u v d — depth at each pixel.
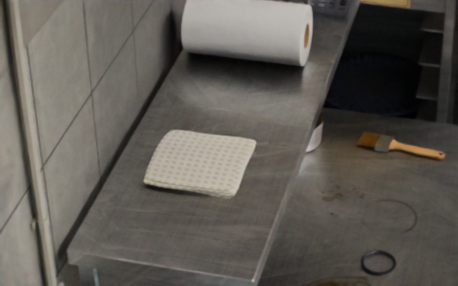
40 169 1.645
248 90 2.046
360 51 3.249
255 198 1.793
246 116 1.979
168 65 2.193
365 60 3.183
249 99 2.022
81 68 1.748
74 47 1.708
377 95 3.034
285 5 2.071
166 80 2.080
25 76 1.500
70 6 1.669
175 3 2.183
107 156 1.918
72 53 1.703
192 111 1.996
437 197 2.470
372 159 2.589
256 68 2.106
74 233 1.811
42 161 1.647
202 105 2.011
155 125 1.964
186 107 2.007
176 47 2.229
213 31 2.076
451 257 2.308
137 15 1.973
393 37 3.196
